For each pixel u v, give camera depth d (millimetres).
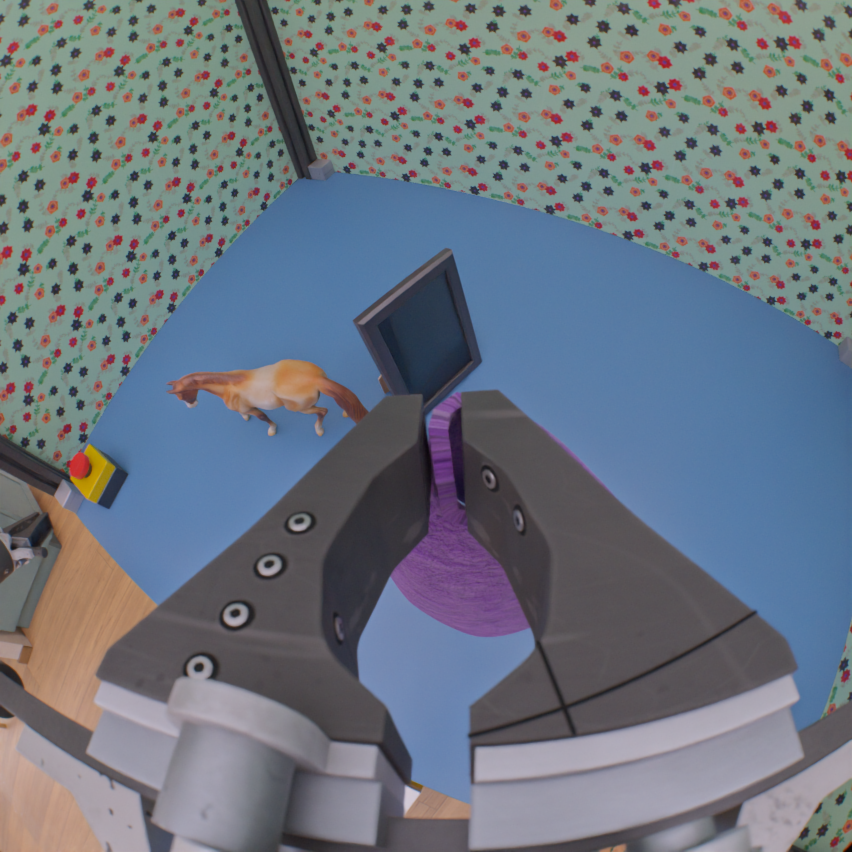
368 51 529
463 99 561
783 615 369
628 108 444
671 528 450
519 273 640
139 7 304
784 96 276
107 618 1166
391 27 472
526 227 686
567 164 588
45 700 999
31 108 270
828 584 367
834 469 432
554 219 690
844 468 428
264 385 456
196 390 456
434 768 365
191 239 674
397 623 446
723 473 466
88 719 979
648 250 640
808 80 229
